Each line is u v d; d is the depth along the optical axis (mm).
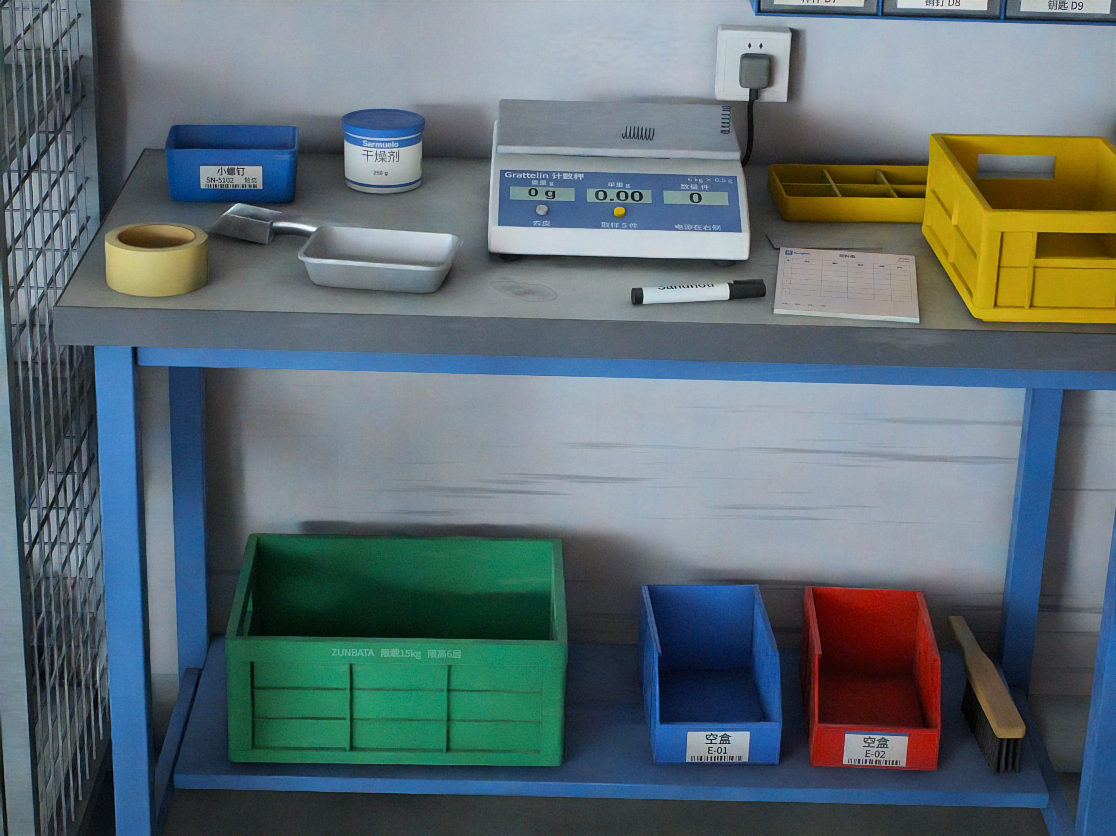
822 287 2511
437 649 2794
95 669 3226
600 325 2410
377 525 3150
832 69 2927
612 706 3015
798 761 2901
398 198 2786
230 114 2942
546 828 3120
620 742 2931
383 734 2845
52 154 2960
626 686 3066
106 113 2941
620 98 2939
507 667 2816
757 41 2878
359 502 3137
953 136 2657
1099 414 3099
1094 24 2693
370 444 3107
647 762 2888
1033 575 3101
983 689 2947
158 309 2402
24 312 3036
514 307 2441
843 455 3118
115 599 2566
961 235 2512
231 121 2946
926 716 2968
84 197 2880
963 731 2983
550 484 3130
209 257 2562
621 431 3103
